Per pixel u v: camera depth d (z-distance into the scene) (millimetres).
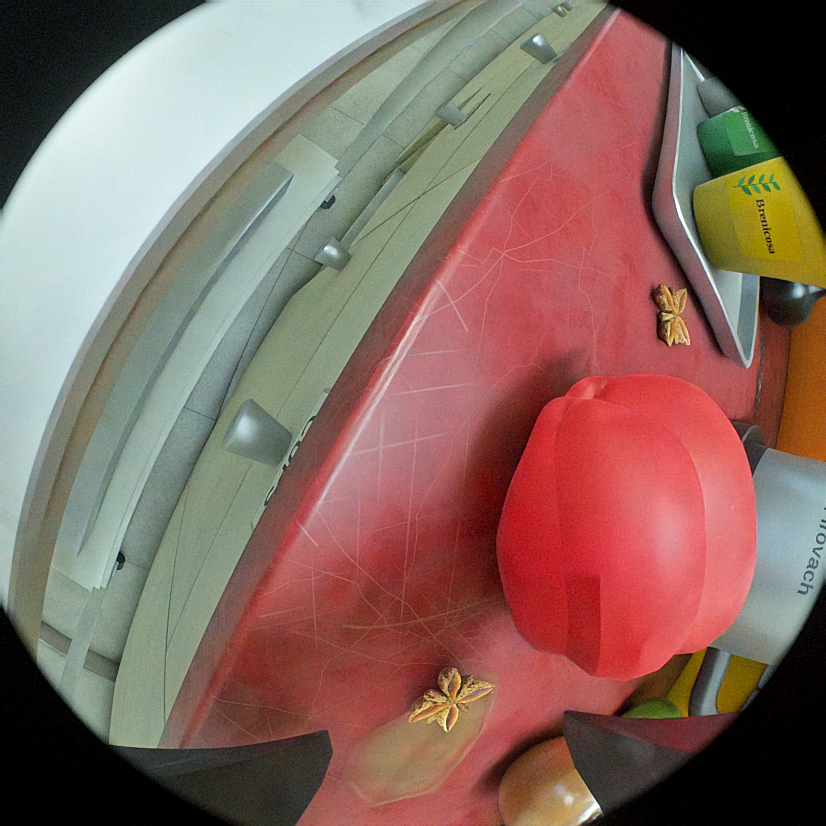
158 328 543
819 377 280
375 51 84
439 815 143
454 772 137
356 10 60
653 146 148
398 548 106
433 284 103
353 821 116
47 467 53
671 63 165
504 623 129
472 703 129
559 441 88
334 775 107
